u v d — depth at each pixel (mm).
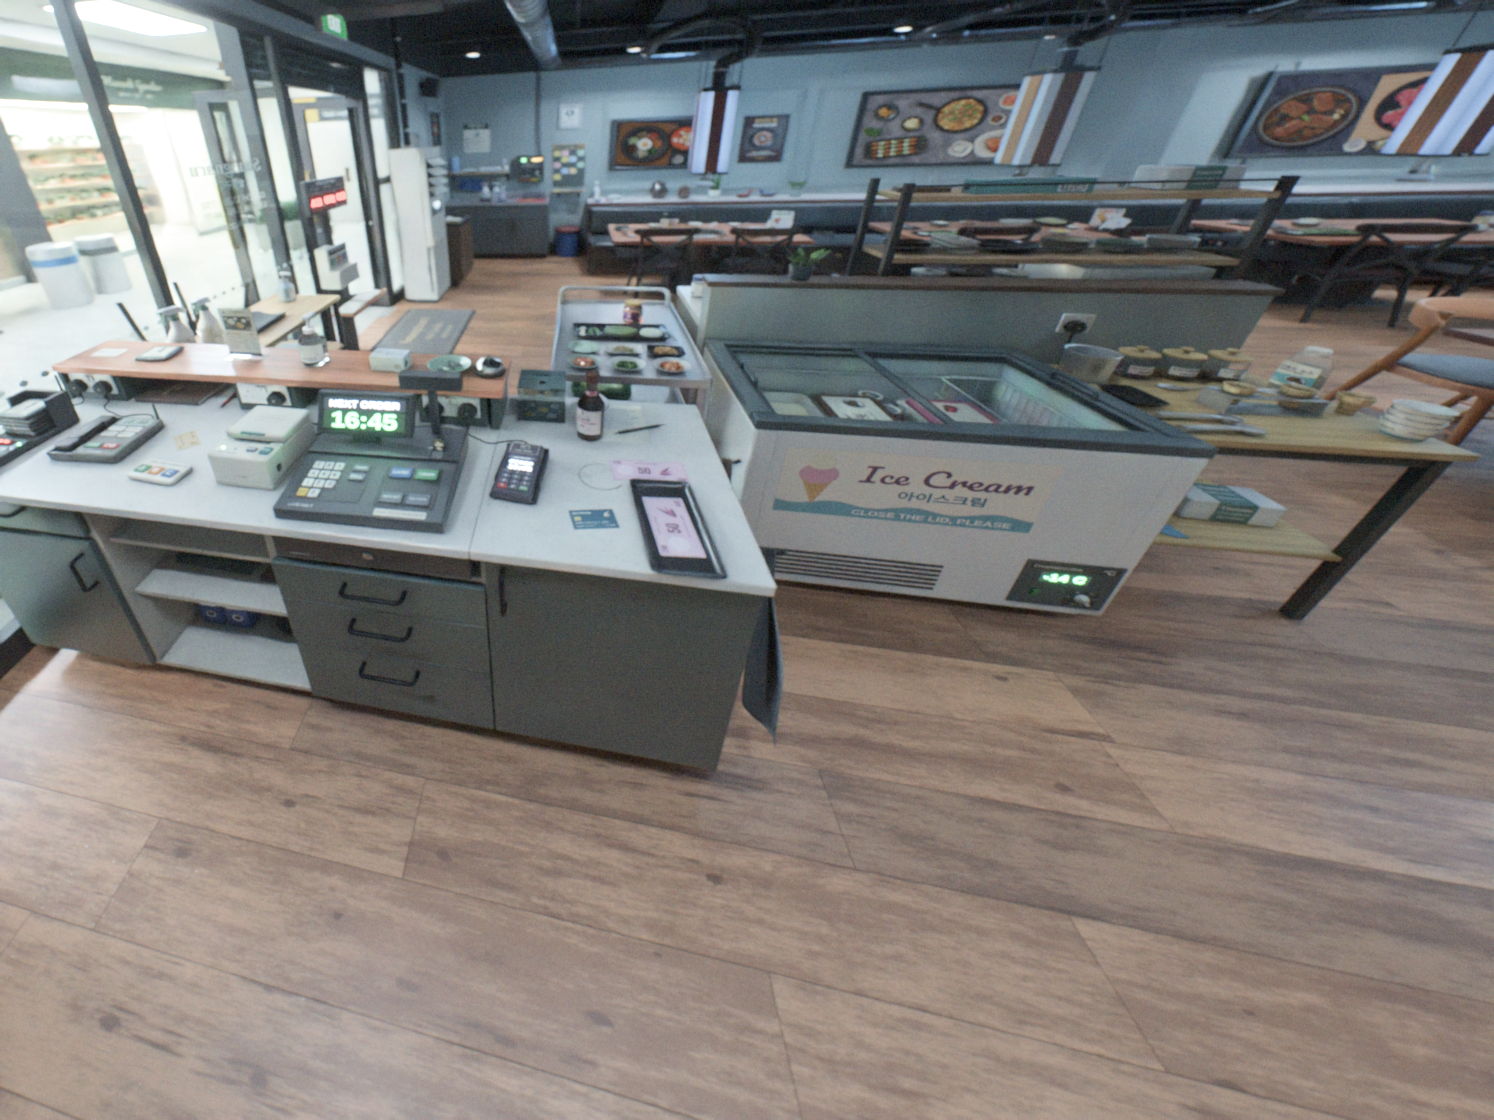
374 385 1338
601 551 936
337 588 1117
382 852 1103
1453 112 3273
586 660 1062
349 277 2931
